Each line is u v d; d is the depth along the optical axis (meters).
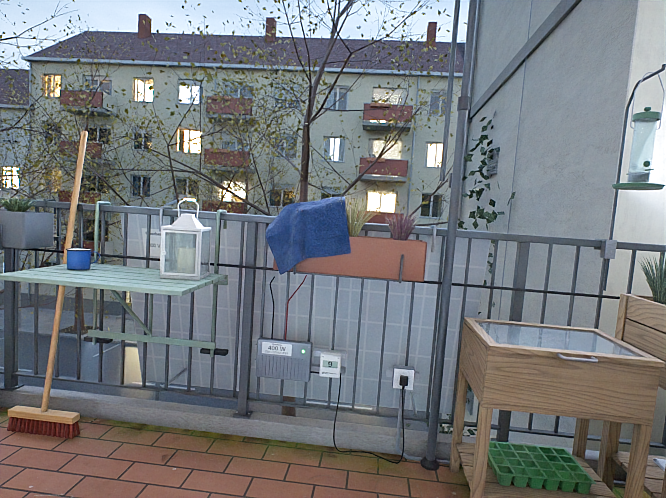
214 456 1.699
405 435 1.820
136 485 1.490
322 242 1.556
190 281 1.553
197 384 2.225
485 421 1.327
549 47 3.394
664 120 2.241
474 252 1.828
